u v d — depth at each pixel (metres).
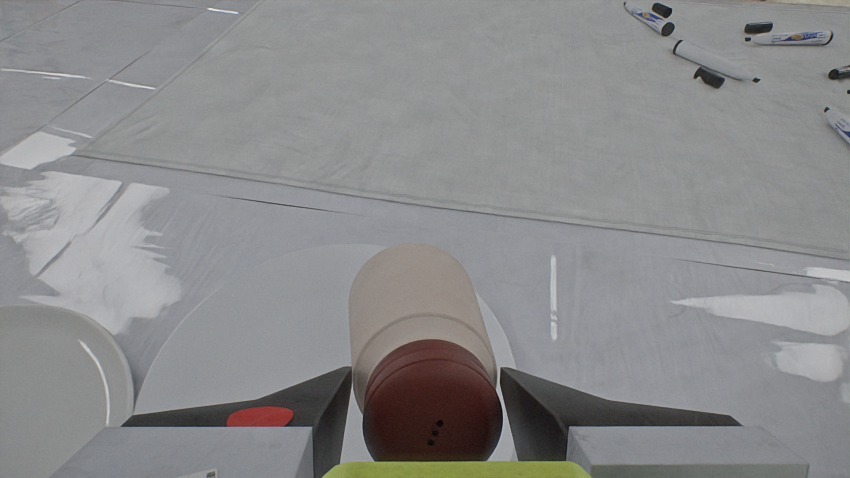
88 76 0.704
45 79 0.698
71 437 0.319
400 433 0.121
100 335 0.361
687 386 0.353
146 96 0.658
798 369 0.362
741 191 0.509
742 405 0.342
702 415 0.097
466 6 0.894
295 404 0.102
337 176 0.530
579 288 0.418
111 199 0.505
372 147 0.569
